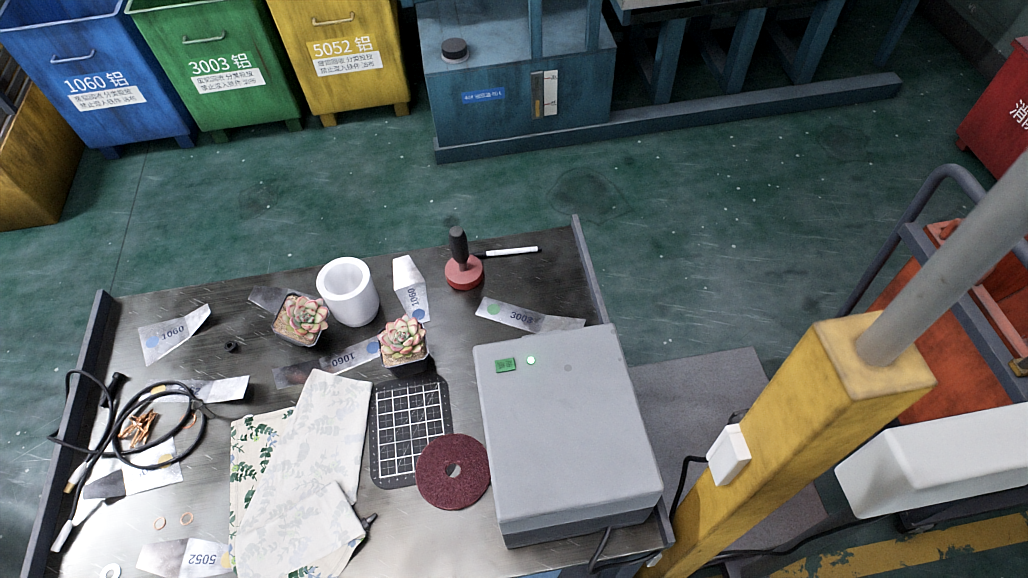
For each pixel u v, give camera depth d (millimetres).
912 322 337
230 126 2469
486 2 2307
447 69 2080
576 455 712
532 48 2026
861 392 372
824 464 501
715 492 652
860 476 723
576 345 796
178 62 2202
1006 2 2427
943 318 1268
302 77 2341
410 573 813
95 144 2427
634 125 2419
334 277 1005
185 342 1034
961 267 294
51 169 2337
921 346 1348
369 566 820
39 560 825
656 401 1709
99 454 906
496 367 779
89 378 994
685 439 1643
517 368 780
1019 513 1585
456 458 891
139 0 2110
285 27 2163
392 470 891
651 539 824
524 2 2296
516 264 1099
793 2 2153
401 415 939
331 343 1021
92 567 832
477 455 893
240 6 2073
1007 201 260
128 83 2234
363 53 2301
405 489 877
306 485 884
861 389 373
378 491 877
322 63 2306
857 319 401
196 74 2252
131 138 2433
